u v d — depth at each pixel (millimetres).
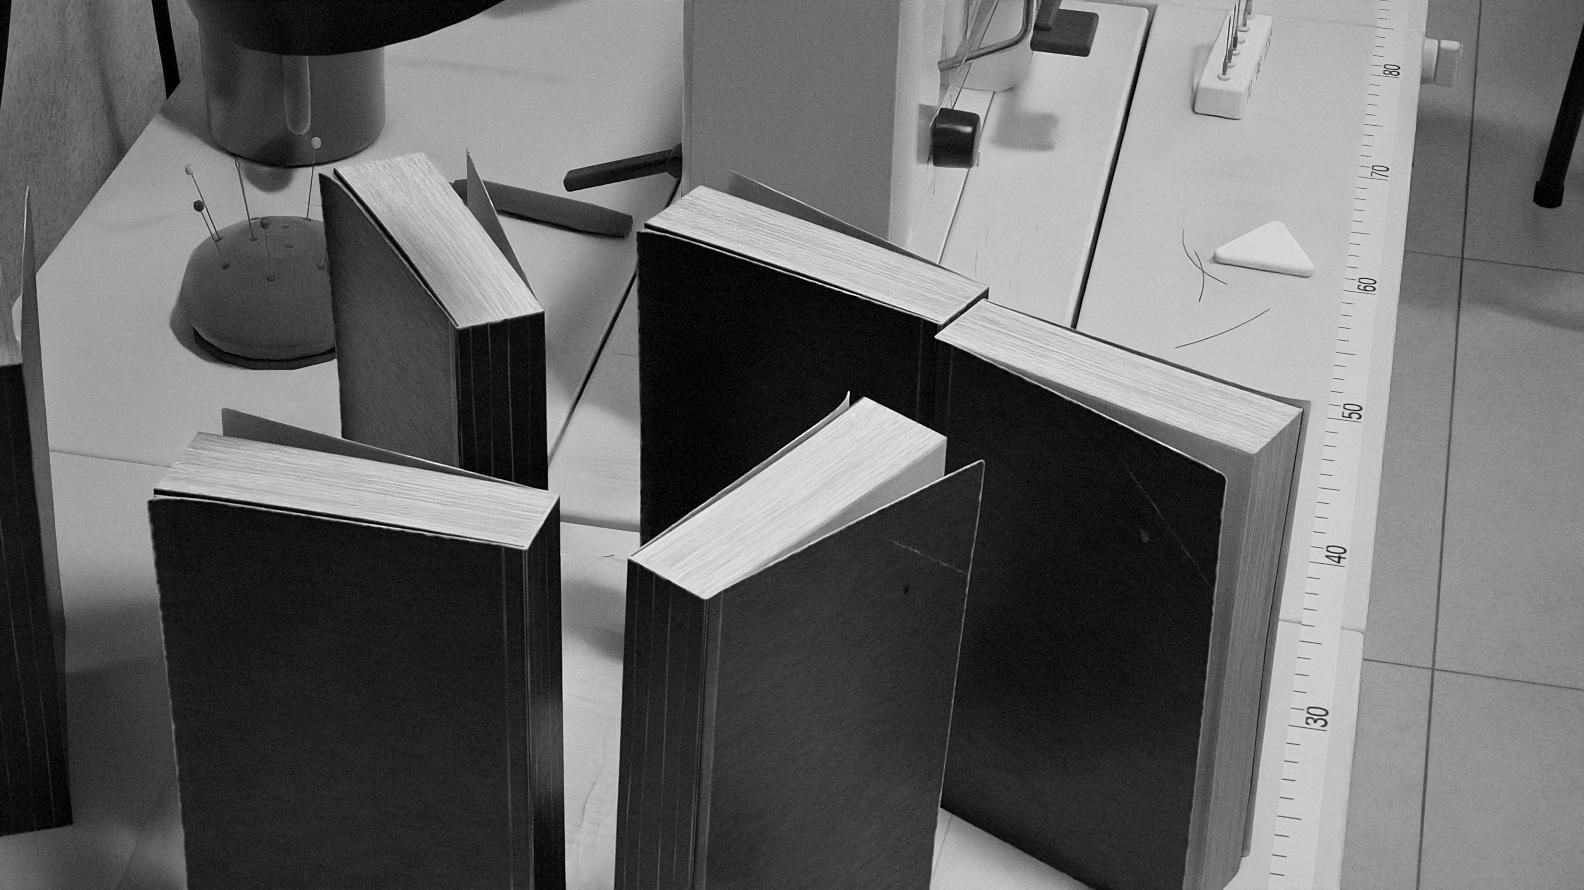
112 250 1443
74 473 1305
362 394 1170
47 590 1083
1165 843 1091
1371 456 1341
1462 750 2419
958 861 1132
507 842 1022
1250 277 1452
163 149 1516
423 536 968
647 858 1008
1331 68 1614
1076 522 1056
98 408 1343
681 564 956
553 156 1521
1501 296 2938
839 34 1209
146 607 1236
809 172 1241
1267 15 1660
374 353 1145
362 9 905
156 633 1223
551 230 1467
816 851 1044
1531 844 2336
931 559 1015
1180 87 1593
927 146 1274
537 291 1425
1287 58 1621
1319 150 1546
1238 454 1017
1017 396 1051
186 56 1697
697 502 1162
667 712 974
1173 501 1025
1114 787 1096
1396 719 2447
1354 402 1372
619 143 1533
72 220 1573
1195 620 1040
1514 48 3328
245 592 993
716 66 1225
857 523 980
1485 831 2346
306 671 1005
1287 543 1066
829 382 1104
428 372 1095
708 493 1157
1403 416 2777
